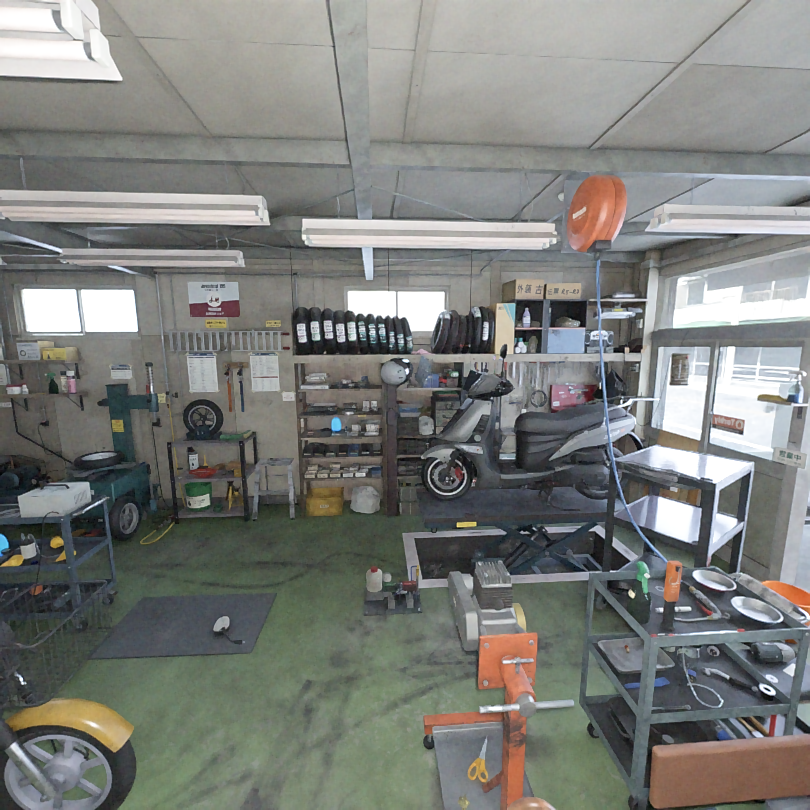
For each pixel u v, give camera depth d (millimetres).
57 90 1468
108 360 4159
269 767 1698
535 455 3197
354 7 819
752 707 1435
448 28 1189
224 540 3684
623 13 1138
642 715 1405
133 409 4256
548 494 3279
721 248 3251
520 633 1208
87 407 4219
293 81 1424
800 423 2703
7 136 1735
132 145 1776
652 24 1177
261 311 4191
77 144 1760
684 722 1715
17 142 1742
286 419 4390
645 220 3041
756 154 1979
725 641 1381
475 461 3163
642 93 1502
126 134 1767
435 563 3716
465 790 1493
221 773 1675
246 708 1975
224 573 3149
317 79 1414
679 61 1332
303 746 1786
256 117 1647
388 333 3913
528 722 1894
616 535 3745
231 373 4270
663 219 1980
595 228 1754
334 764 1708
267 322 4210
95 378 4178
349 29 876
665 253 3932
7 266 3918
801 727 1771
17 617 2430
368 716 1929
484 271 4292
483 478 3184
